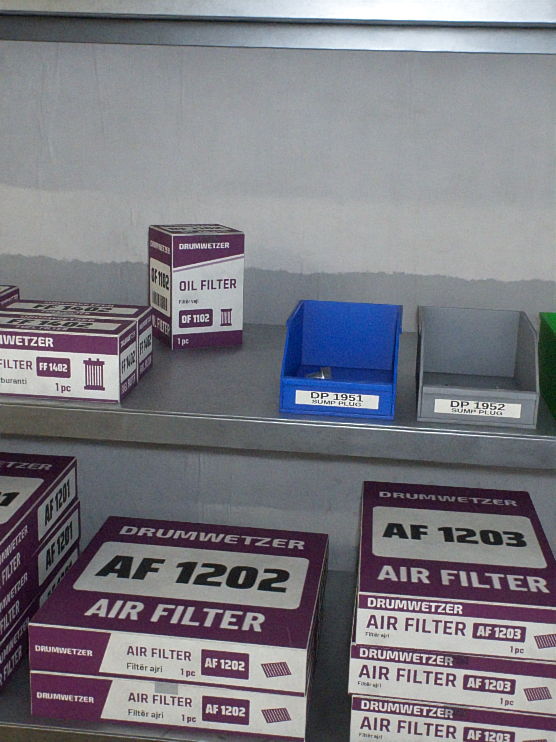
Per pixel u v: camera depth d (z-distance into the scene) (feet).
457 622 3.003
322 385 2.849
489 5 2.505
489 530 3.492
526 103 3.824
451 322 3.314
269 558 3.700
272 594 3.427
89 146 4.059
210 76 3.932
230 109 3.956
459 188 3.934
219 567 3.615
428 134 3.894
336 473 4.305
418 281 4.048
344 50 3.849
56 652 3.205
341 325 3.359
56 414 2.929
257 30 3.778
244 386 3.173
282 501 4.368
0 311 3.171
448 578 3.120
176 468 4.385
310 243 4.058
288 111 3.932
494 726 3.080
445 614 3.001
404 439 2.826
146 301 4.202
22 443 4.438
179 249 3.526
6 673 3.421
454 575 3.141
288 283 4.112
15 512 3.517
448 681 3.063
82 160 4.077
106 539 3.819
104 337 2.901
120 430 2.919
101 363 2.923
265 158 3.990
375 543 3.355
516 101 3.826
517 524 3.552
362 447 2.847
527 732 3.071
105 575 3.527
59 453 4.431
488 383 3.253
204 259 3.577
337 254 4.057
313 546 3.815
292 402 2.895
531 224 3.938
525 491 3.869
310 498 4.349
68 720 3.249
